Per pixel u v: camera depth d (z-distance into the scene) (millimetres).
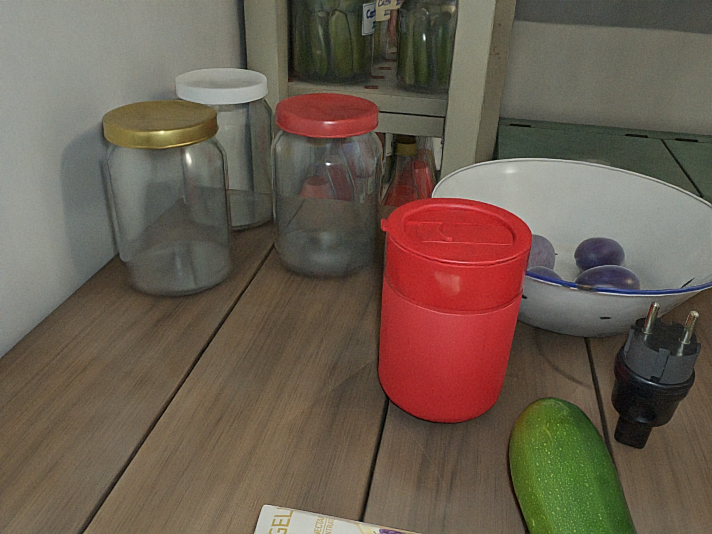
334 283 524
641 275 540
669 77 1604
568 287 398
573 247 586
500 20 1372
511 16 1363
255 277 528
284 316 480
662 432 384
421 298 334
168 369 421
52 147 461
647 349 328
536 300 436
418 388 365
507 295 335
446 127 792
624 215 568
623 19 1560
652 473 355
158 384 407
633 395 344
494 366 361
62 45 458
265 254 565
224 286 514
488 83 1443
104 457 353
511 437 333
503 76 1428
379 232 609
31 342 442
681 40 1557
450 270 320
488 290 326
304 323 472
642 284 532
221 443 365
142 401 393
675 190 543
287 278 529
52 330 455
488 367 358
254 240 586
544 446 305
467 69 751
